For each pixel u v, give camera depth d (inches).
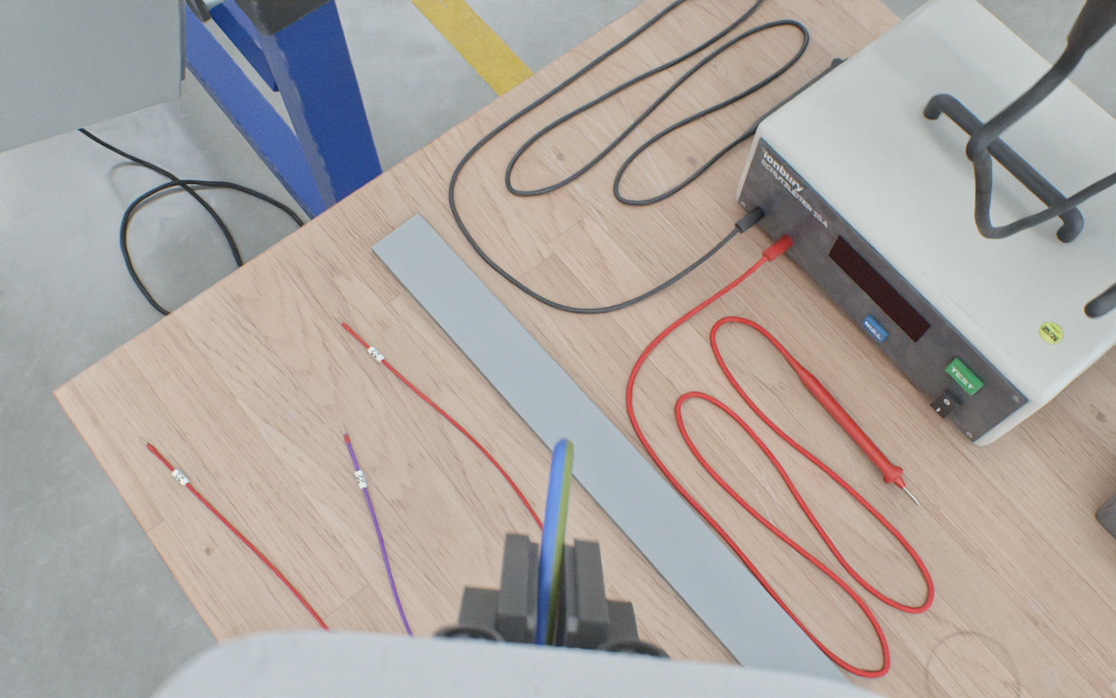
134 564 61.74
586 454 28.40
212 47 65.32
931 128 27.67
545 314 30.26
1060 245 26.42
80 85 44.09
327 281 30.57
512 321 29.84
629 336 30.03
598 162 32.18
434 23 76.57
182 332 29.92
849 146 27.43
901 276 26.39
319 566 27.49
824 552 27.78
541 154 32.26
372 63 75.22
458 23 76.60
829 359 29.84
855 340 30.07
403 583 27.35
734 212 31.59
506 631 6.91
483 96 74.28
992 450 28.89
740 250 31.11
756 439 28.77
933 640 26.97
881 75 28.28
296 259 30.82
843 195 26.89
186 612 60.75
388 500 28.17
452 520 27.99
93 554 61.93
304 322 30.08
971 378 26.30
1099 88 75.18
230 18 44.96
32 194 70.90
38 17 40.21
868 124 27.69
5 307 67.78
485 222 31.36
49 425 64.85
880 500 28.33
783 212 29.17
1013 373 25.21
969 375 26.31
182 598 61.04
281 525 27.88
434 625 26.97
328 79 42.37
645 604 27.23
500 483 28.38
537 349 29.53
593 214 31.50
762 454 28.77
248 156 72.21
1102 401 29.47
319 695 4.80
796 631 26.72
